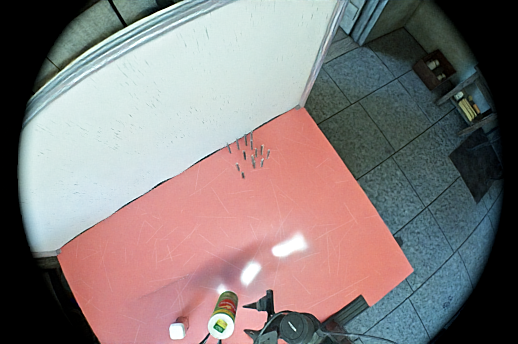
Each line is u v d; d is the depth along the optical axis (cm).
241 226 87.1
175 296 80.6
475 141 178.1
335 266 84.7
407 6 166.2
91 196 64.9
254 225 87.4
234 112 71.4
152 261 83.2
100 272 81.3
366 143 173.9
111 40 28.6
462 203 165.4
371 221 88.8
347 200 90.5
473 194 167.0
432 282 151.3
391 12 164.0
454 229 160.6
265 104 80.4
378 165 170.9
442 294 149.1
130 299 79.6
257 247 85.6
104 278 80.8
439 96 186.8
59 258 81.4
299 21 48.6
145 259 83.2
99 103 36.9
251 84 62.2
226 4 31.7
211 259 84.1
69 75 26.6
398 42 198.7
